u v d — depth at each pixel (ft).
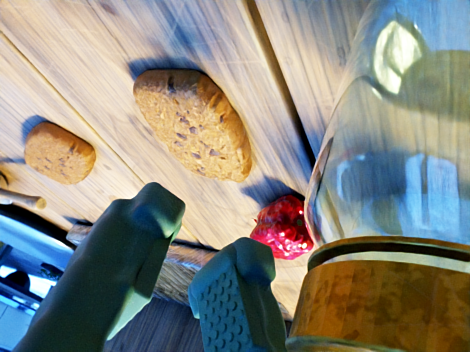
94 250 0.388
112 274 0.379
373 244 0.279
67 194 1.348
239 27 0.536
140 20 0.585
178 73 0.632
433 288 0.243
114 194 1.202
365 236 0.284
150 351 1.889
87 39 0.659
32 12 0.649
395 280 0.255
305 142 0.717
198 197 1.019
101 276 0.369
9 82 0.862
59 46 0.699
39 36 0.695
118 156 0.999
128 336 1.967
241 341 0.439
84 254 0.382
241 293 0.469
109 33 0.630
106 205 1.308
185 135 0.709
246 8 0.515
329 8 0.472
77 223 1.563
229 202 0.983
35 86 0.840
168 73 0.637
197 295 0.524
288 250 0.829
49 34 0.681
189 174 0.932
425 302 0.241
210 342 0.474
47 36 0.687
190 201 1.056
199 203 1.047
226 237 1.183
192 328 1.881
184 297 1.730
